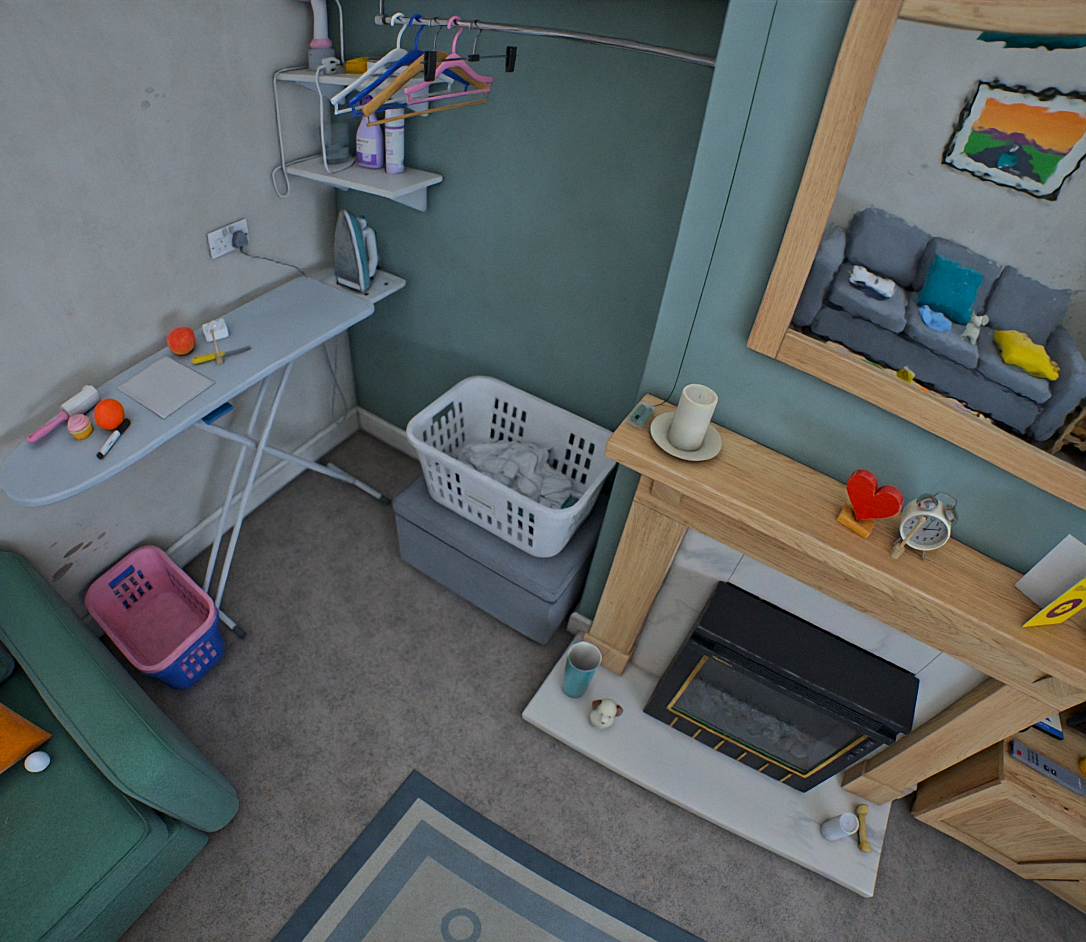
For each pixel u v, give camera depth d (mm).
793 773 1511
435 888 1324
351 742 1614
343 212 1662
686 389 1076
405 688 1771
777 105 786
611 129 1285
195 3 1143
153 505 1760
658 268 1446
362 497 2337
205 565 1996
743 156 867
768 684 1303
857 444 1051
